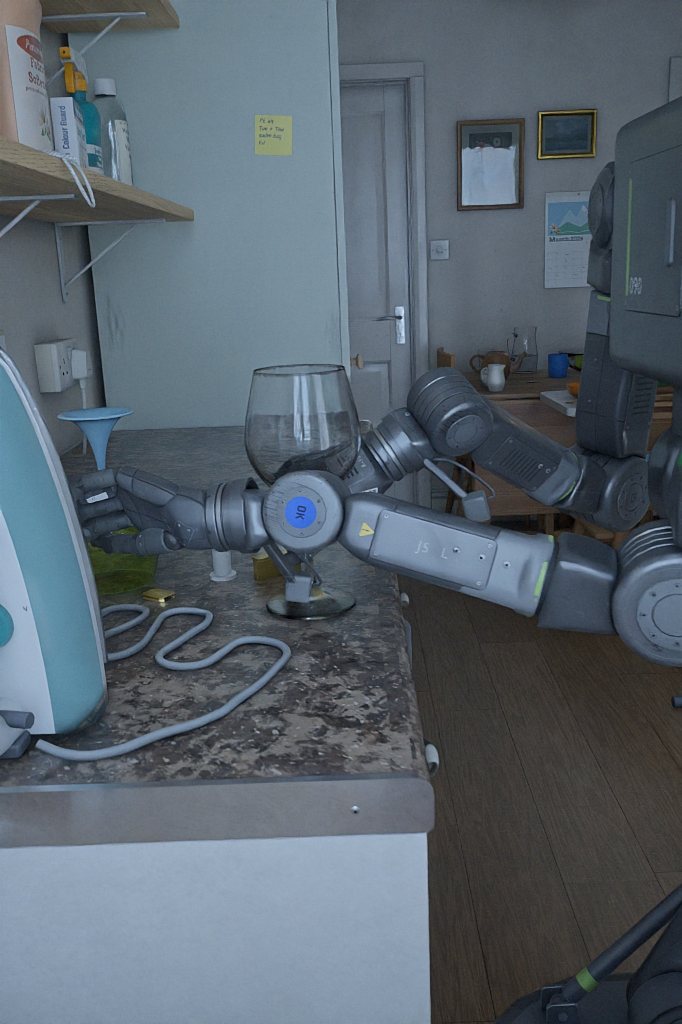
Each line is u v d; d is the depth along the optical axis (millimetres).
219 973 649
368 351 4532
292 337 2044
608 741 2497
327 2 1882
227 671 788
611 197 983
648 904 1861
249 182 1964
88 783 622
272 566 1023
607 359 1095
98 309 2028
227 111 1930
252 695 742
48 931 640
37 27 1258
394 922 639
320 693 740
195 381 2067
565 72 4167
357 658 804
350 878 631
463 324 4439
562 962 1717
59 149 1458
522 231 4335
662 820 2137
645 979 1192
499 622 3354
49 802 614
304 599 877
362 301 4477
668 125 805
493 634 3248
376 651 817
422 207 4292
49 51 1829
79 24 1793
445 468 4612
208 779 621
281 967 648
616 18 4113
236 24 1889
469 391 940
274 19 1887
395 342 4521
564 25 4120
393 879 631
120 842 621
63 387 1711
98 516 880
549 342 4461
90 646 705
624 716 2629
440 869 1995
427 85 4179
